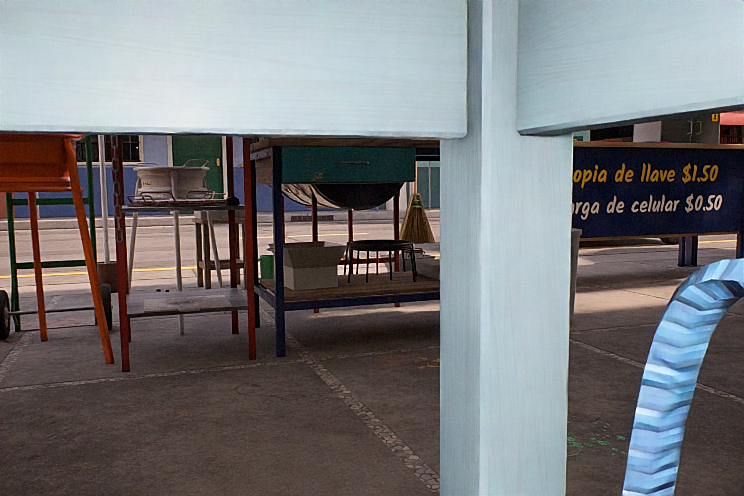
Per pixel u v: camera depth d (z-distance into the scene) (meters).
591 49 0.245
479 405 0.309
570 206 0.312
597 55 0.242
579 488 1.330
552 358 0.317
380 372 2.185
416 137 0.307
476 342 0.310
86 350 2.523
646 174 4.047
